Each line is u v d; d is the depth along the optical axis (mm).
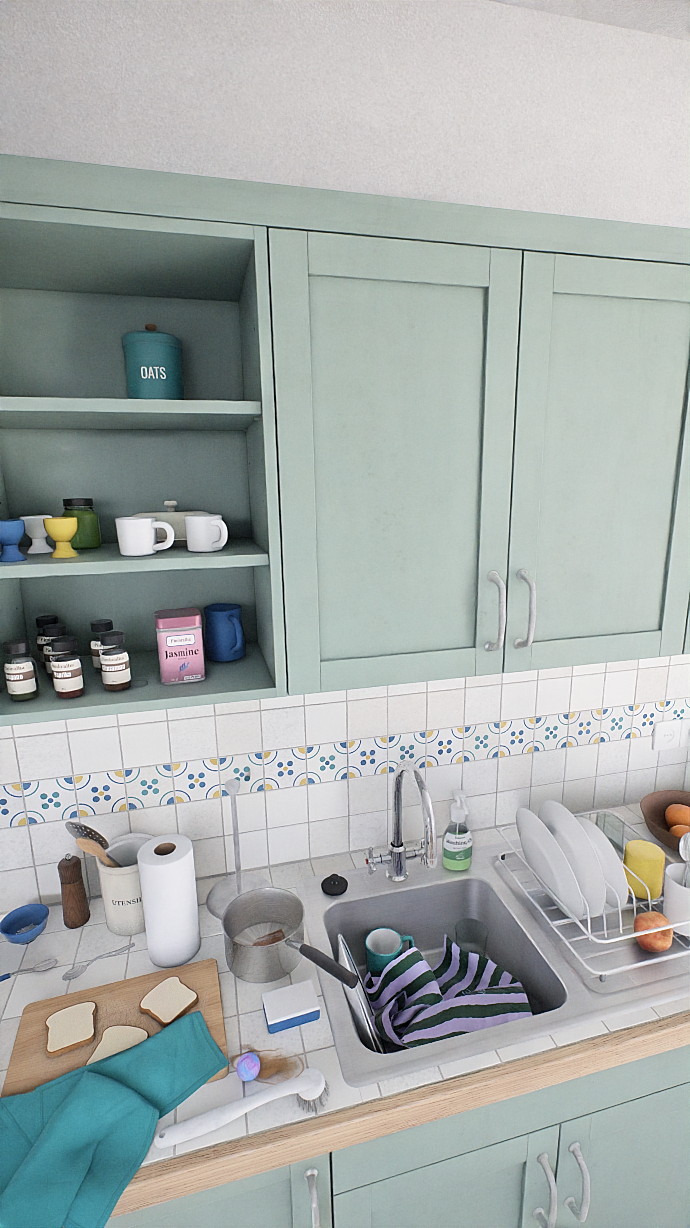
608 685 1547
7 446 1060
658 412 1050
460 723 1457
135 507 1138
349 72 1090
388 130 1129
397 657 1019
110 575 1154
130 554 923
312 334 873
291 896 1192
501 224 885
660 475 1080
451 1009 1105
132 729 1252
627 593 1120
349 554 964
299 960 1123
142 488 1133
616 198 1271
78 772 1243
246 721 1313
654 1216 1146
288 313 851
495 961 1316
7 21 952
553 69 1180
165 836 1154
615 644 1131
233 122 1062
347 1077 906
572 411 1007
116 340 1067
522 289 930
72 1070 908
